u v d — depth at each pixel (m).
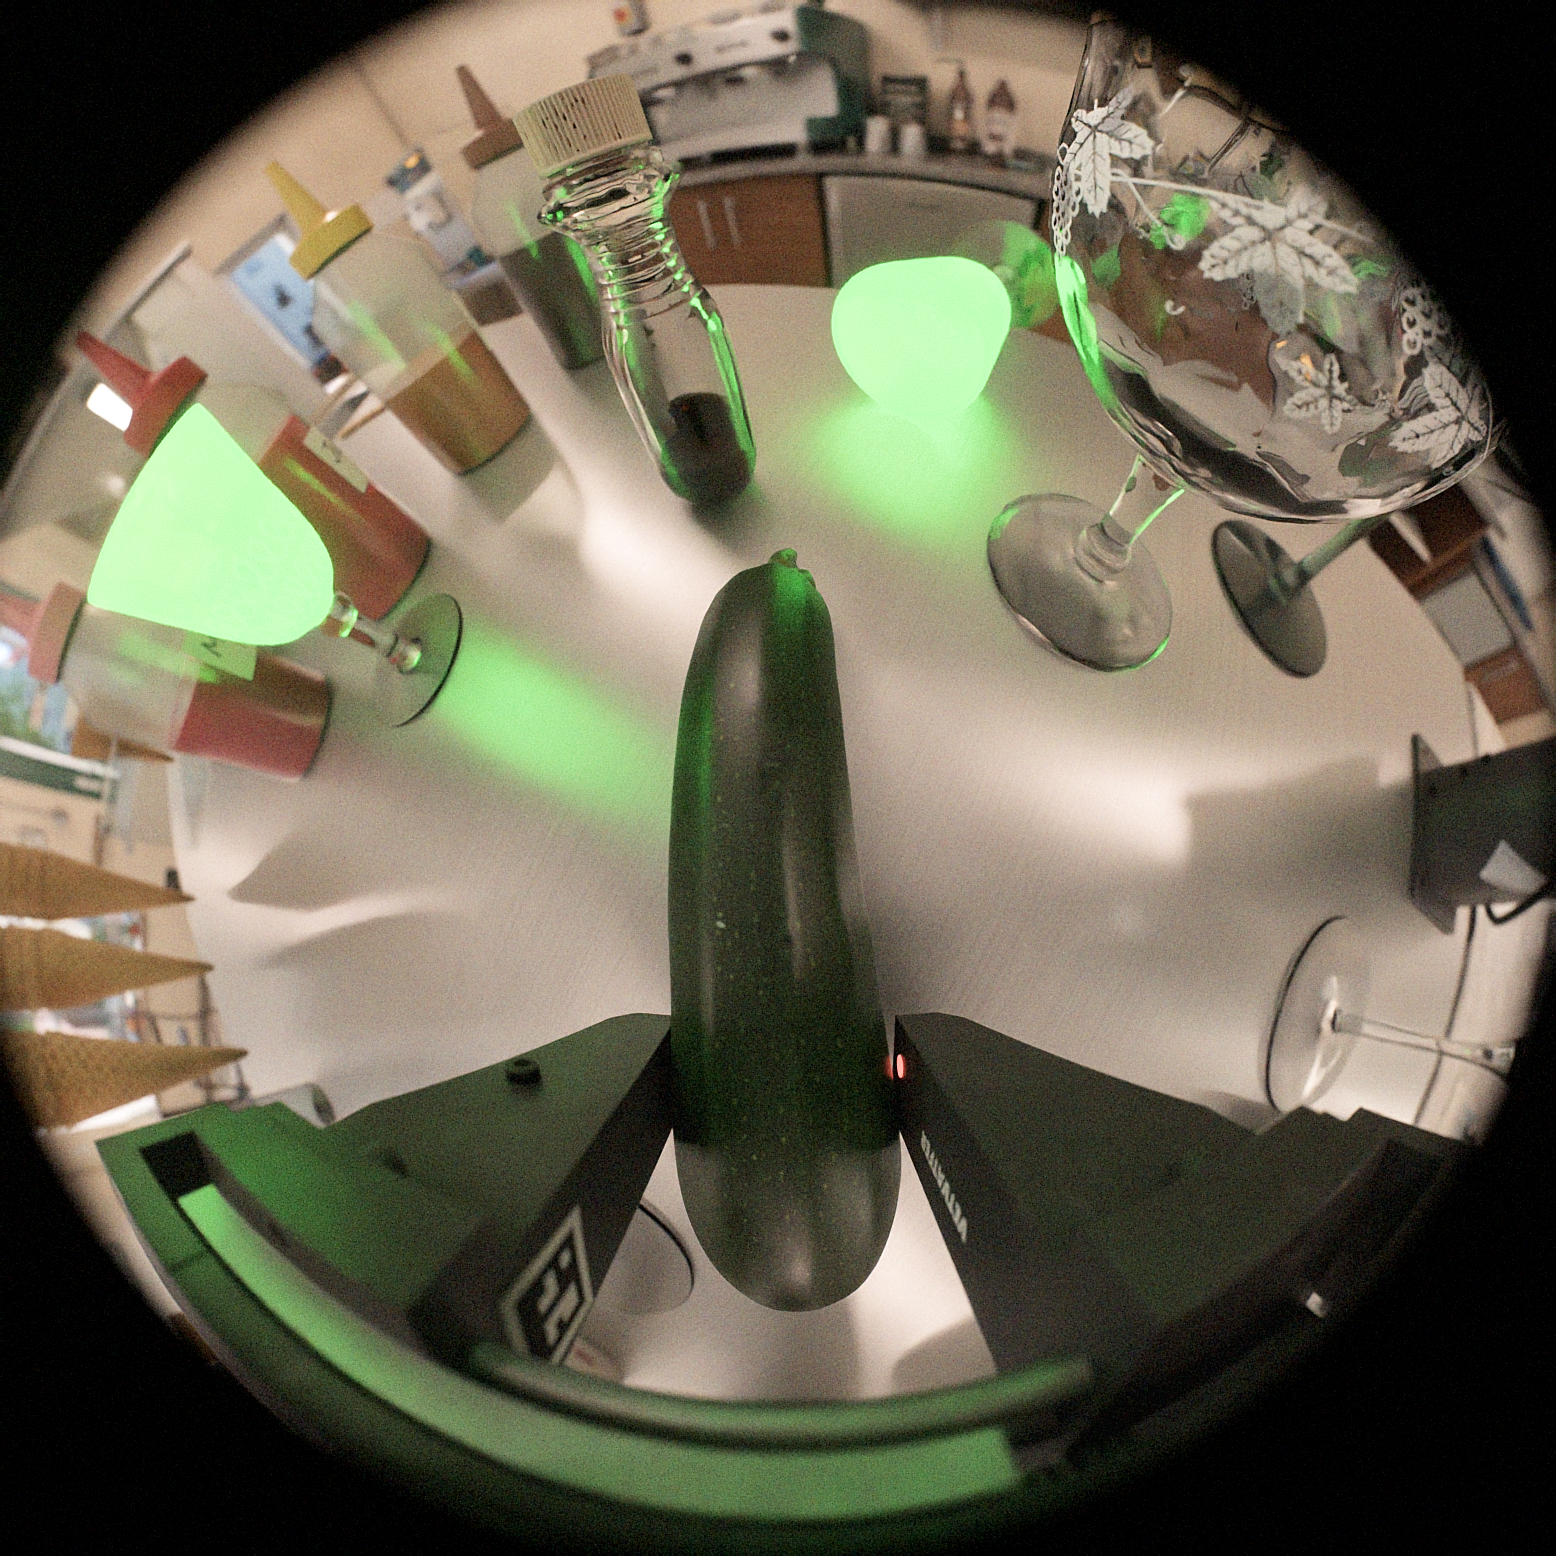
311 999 0.133
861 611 0.127
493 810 0.133
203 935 0.169
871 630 0.125
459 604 0.161
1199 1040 0.078
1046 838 0.104
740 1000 0.066
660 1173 0.097
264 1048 0.133
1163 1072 0.078
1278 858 0.083
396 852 0.138
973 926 0.102
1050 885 0.101
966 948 0.101
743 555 0.139
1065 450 0.130
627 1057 0.066
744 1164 0.055
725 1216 0.052
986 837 0.107
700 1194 0.057
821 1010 0.066
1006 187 0.352
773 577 0.097
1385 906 0.060
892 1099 0.069
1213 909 0.087
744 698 0.083
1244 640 0.101
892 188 0.478
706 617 0.103
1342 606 0.090
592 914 0.120
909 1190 0.085
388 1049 0.120
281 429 0.085
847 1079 0.063
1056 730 0.109
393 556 0.155
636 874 0.120
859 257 0.714
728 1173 0.055
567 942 0.119
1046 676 0.113
